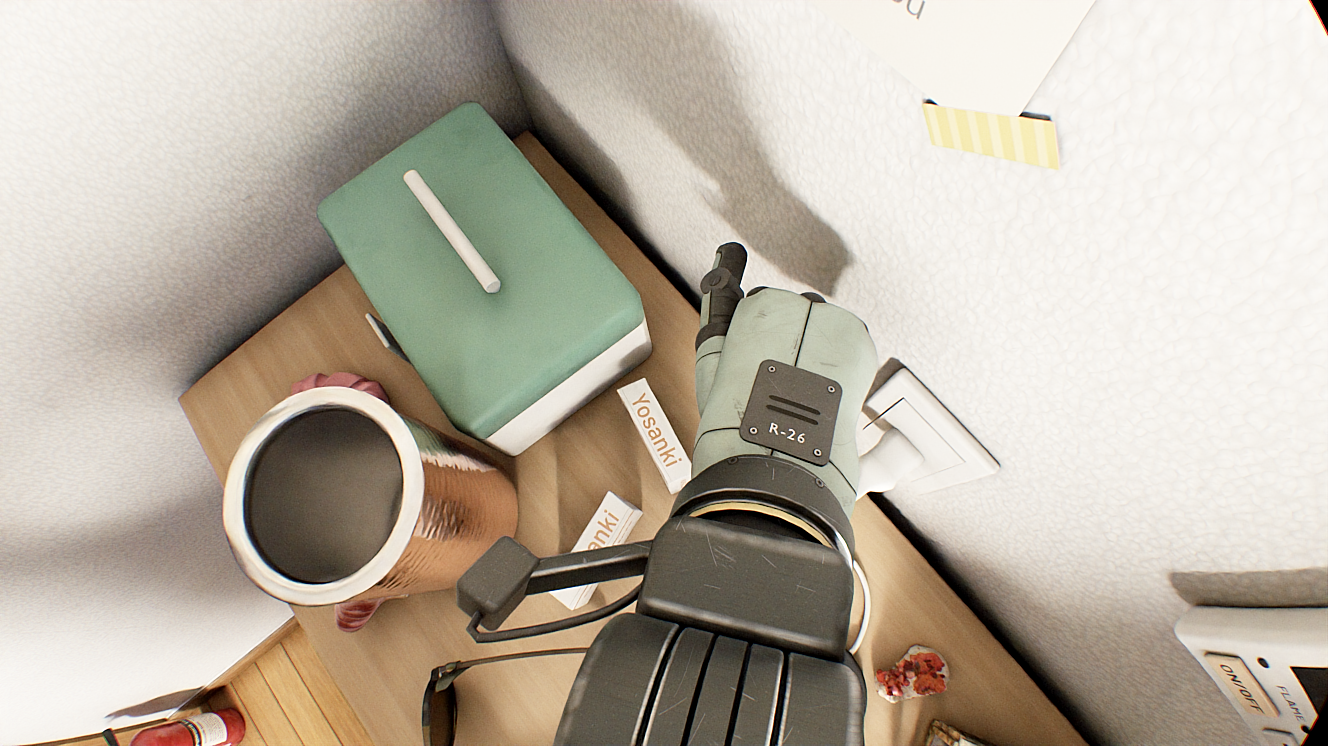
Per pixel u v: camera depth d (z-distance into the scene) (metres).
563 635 0.495
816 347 0.263
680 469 0.466
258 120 0.447
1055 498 0.290
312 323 0.590
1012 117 0.171
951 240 0.233
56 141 0.352
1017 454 0.295
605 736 0.142
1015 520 0.342
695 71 0.307
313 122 0.481
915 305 0.285
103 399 0.535
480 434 0.442
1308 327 0.132
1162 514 0.227
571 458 0.534
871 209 0.264
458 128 0.493
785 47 0.237
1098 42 0.136
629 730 0.142
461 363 0.437
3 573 0.587
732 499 0.208
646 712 0.147
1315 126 0.103
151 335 0.523
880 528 0.499
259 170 0.480
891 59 0.194
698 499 0.214
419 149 0.491
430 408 0.557
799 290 0.382
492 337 0.441
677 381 0.546
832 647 0.175
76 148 0.366
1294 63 0.099
